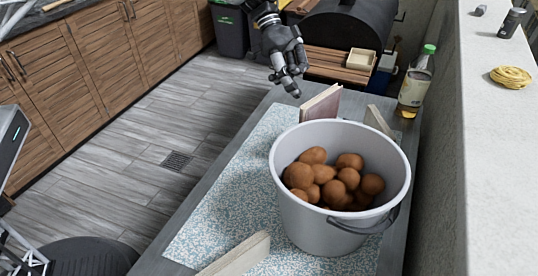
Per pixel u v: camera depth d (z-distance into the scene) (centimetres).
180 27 265.0
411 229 94.0
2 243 98.1
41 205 177.6
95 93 204.1
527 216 49.5
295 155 78.6
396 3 181.2
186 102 252.2
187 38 278.3
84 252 125.7
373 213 56.0
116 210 175.6
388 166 71.7
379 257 74.8
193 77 280.2
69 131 194.6
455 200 63.0
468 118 67.9
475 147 61.1
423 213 85.6
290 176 69.9
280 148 71.5
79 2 174.8
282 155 73.7
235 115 240.0
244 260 66.4
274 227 80.6
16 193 180.6
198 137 221.3
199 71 287.9
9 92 156.2
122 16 206.1
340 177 72.9
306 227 64.9
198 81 275.4
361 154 78.1
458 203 54.4
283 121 112.3
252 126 110.4
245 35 293.1
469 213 49.8
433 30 204.8
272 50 79.3
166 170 198.1
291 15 252.2
